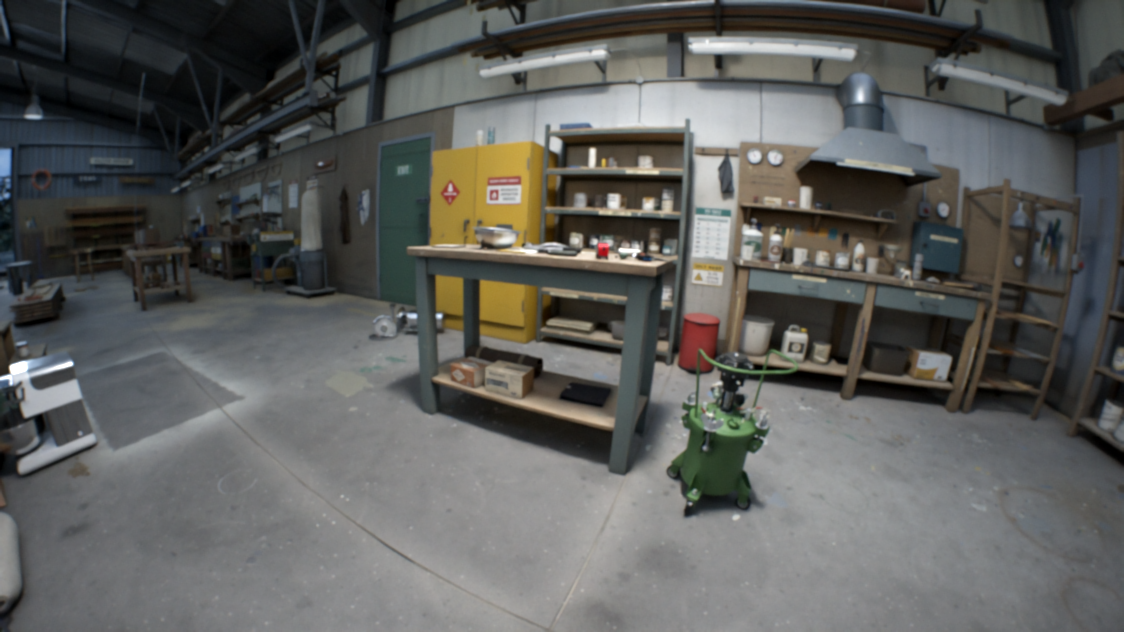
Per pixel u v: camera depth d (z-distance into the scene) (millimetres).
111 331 2374
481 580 910
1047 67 1362
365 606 752
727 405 1252
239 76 5053
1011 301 1834
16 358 989
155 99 5534
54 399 765
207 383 1821
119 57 3942
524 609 823
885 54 2142
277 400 1794
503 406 2052
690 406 1351
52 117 4436
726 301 2945
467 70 3845
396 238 4381
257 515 967
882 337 2417
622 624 780
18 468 549
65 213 5303
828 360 2426
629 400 1400
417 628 720
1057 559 513
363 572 864
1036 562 556
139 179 7558
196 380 1827
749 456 1579
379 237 4520
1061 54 1181
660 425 1900
